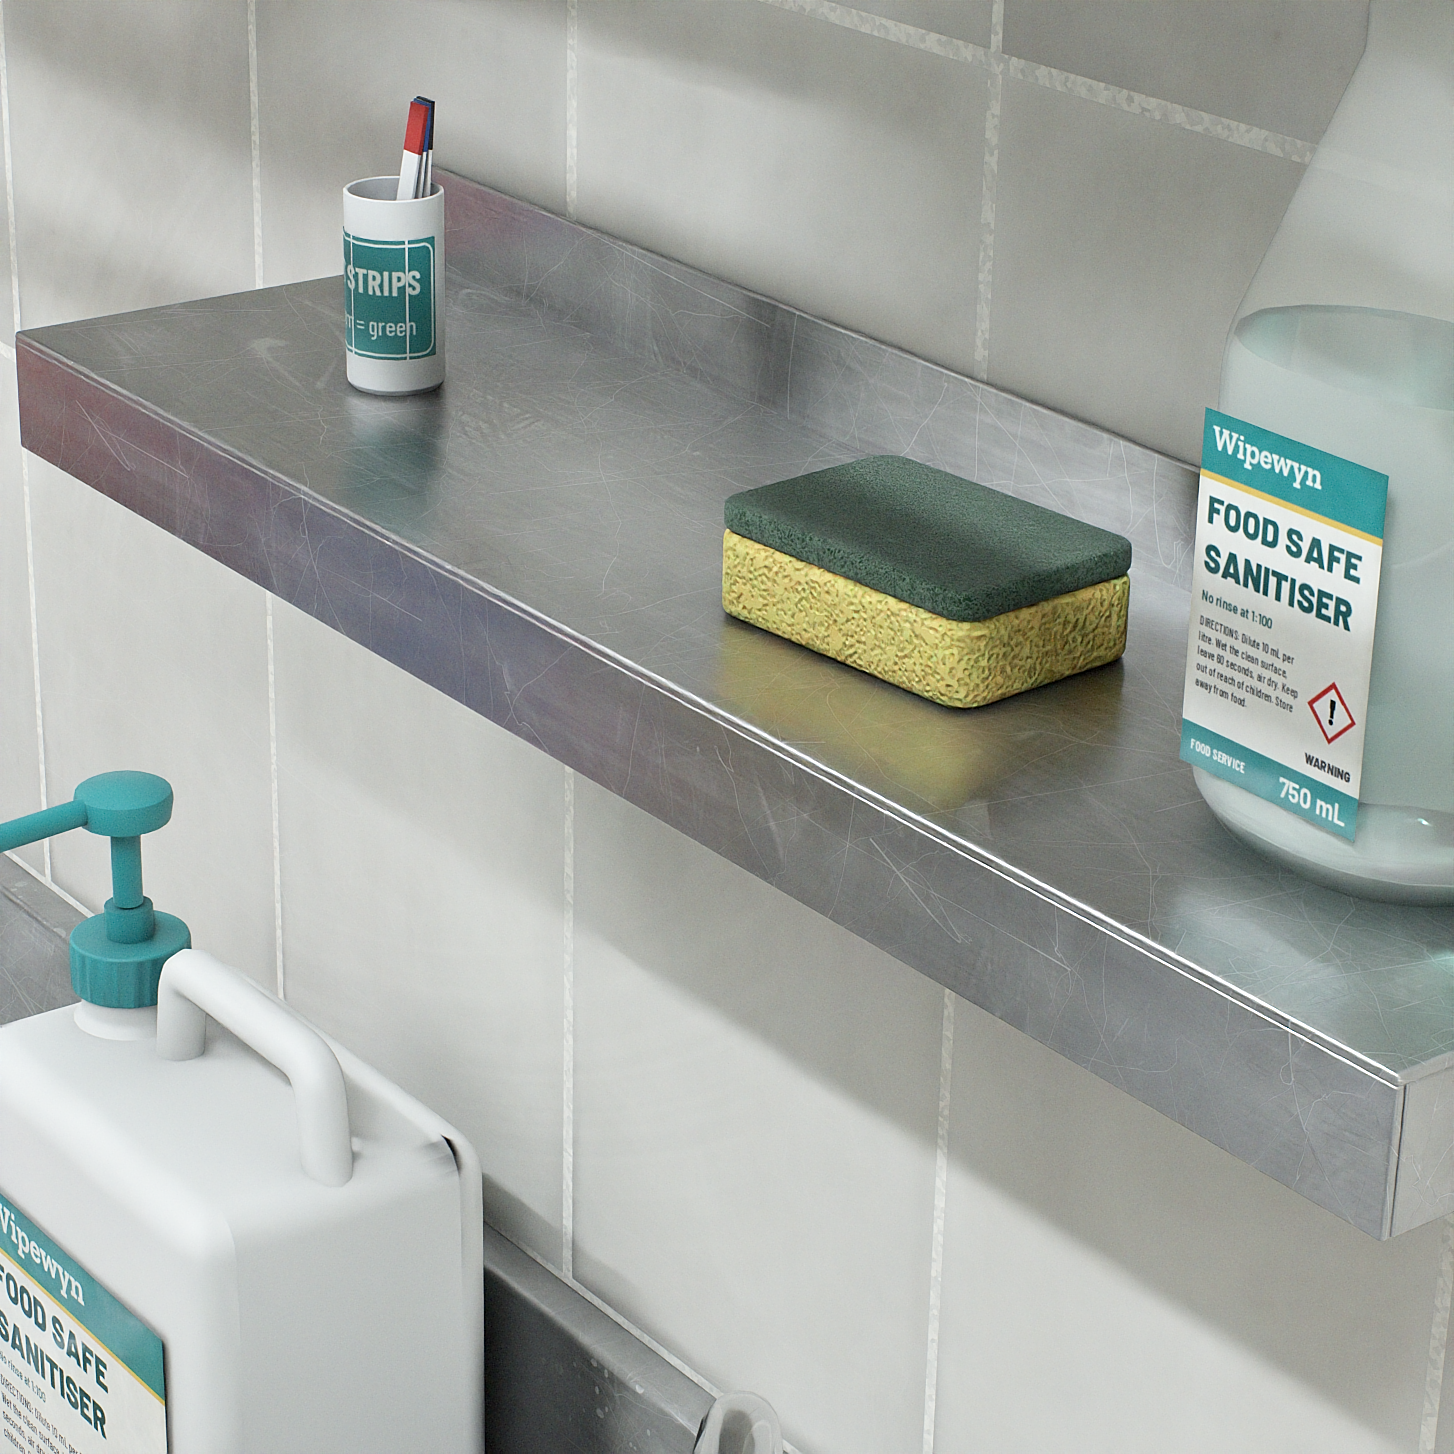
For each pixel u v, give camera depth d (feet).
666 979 4.232
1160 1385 3.661
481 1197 4.355
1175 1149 3.562
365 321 3.789
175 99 4.714
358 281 3.777
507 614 3.305
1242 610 2.738
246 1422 4.231
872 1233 4.010
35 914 5.464
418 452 3.654
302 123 4.471
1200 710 2.800
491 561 3.378
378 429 3.717
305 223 4.517
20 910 5.497
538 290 4.095
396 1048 4.796
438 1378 4.385
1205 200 3.243
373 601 3.495
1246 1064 2.630
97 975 4.492
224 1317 4.165
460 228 4.197
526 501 3.529
